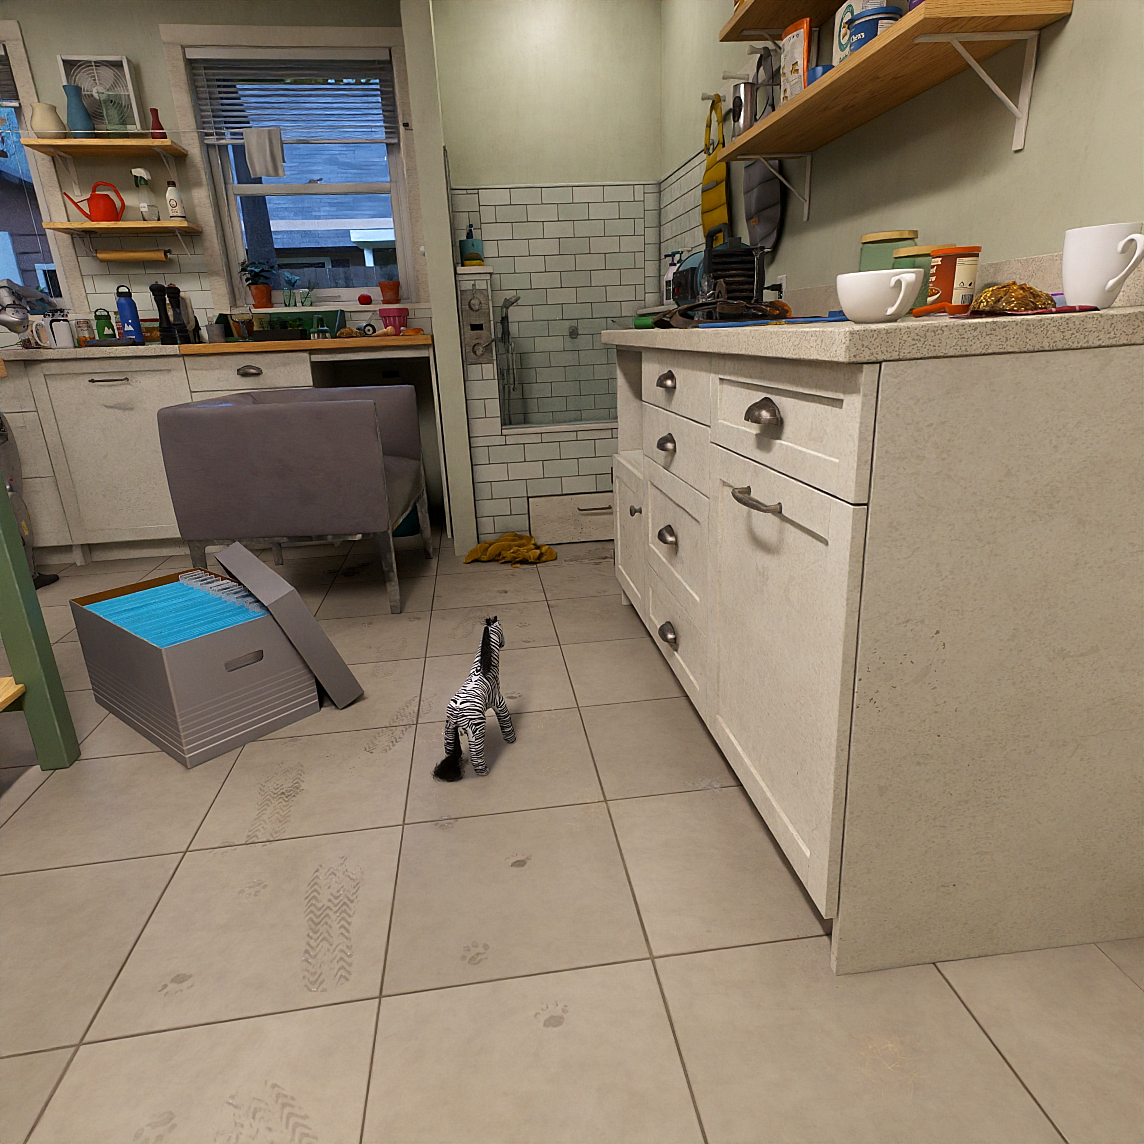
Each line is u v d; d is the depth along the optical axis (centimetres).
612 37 354.5
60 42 329.9
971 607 95.3
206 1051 104.5
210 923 126.9
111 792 165.5
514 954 117.3
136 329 336.5
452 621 252.8
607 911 124.9
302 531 250.9
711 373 137.5
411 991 111.9
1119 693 102.1
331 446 242.1
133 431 323.4
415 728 185.5
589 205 373.1
